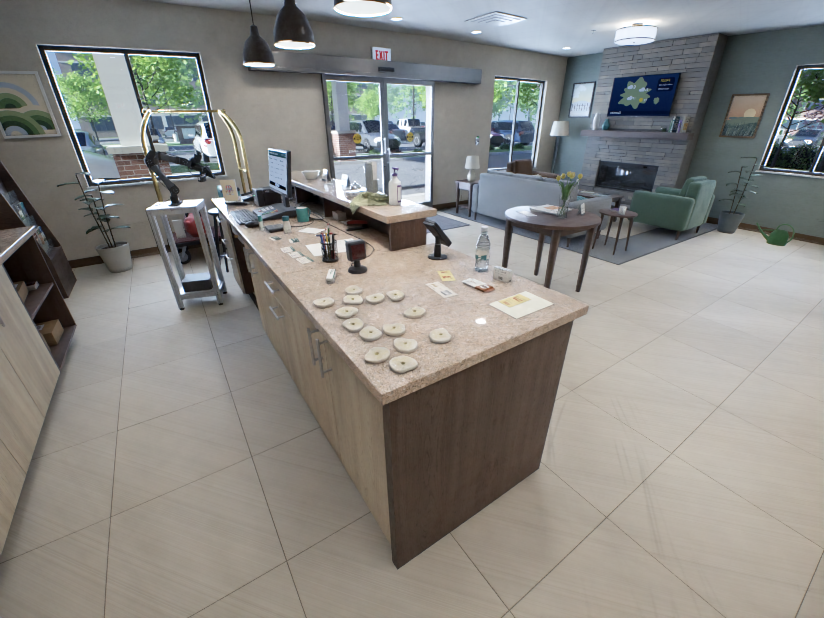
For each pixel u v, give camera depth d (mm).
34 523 1505
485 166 7258
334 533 1490
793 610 1216
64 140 3819
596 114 6701
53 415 2085
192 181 4629
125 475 1730
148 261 4462
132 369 2489
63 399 2209
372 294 1452
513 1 3958
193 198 4707
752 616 1206
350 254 1611
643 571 1347
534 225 3043
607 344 2754
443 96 6151
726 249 4821
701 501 1597
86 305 3379
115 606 1244
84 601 1254
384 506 1276
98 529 1489
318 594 1291
